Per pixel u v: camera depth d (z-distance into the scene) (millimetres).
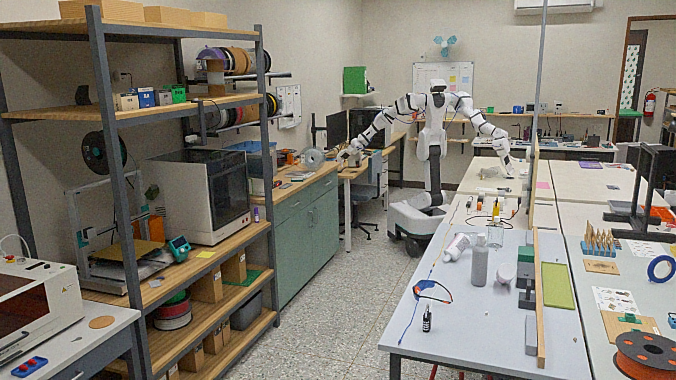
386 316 3294
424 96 3951
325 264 4138
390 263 4144
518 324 1714
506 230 2639
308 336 3075
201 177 2482
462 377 2047
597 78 5442
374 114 5371
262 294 3235
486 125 3746
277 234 3124
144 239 2458
